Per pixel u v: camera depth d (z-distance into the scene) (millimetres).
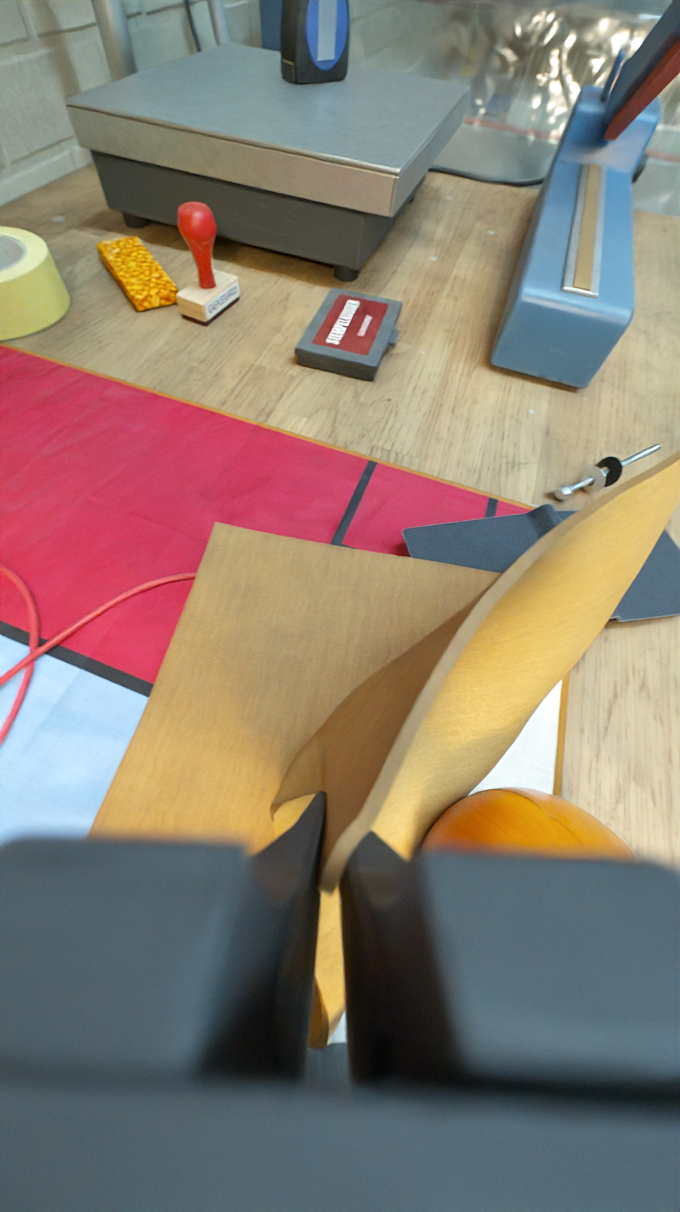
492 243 482
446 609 210
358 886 65
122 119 352
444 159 856
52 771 181
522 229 507
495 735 159
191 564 239
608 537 124
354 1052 68
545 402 336
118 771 173
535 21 1718
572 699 212
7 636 211
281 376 334
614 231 358
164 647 213
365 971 50
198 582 216
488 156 830
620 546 134
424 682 87
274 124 353
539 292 299
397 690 101
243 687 188
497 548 237
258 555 224
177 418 300
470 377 347
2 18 412
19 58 435
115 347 341
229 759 174
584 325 302
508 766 193
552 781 191
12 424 288
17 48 431
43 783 179
